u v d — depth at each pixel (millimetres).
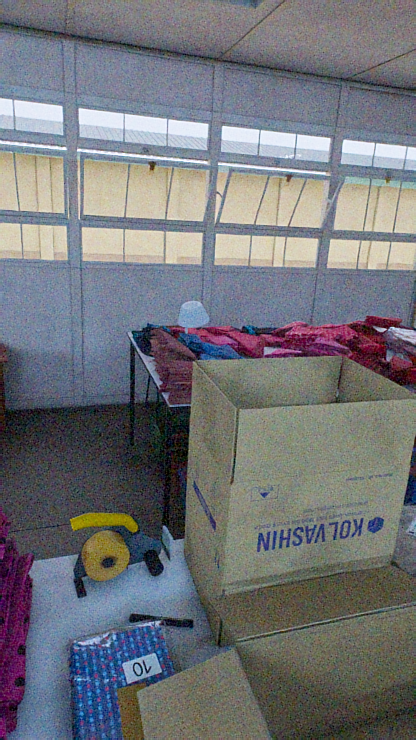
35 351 4330
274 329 4043
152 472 3521
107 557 1128
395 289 5243
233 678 682
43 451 3726
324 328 3572
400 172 4831
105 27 3485
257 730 616
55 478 3371
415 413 978
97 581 1175
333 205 4562
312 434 919
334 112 4466
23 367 4341
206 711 649
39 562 1225
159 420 4396
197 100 4095
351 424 939
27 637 1016
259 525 948
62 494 3191
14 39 3610
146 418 4421
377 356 3171
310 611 810
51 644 1003
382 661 843
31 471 3441
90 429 4137
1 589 918
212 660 713
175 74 3988
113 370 4593
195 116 4119
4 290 4103
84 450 3778
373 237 4963
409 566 1143
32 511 2999
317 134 4484
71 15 3286
